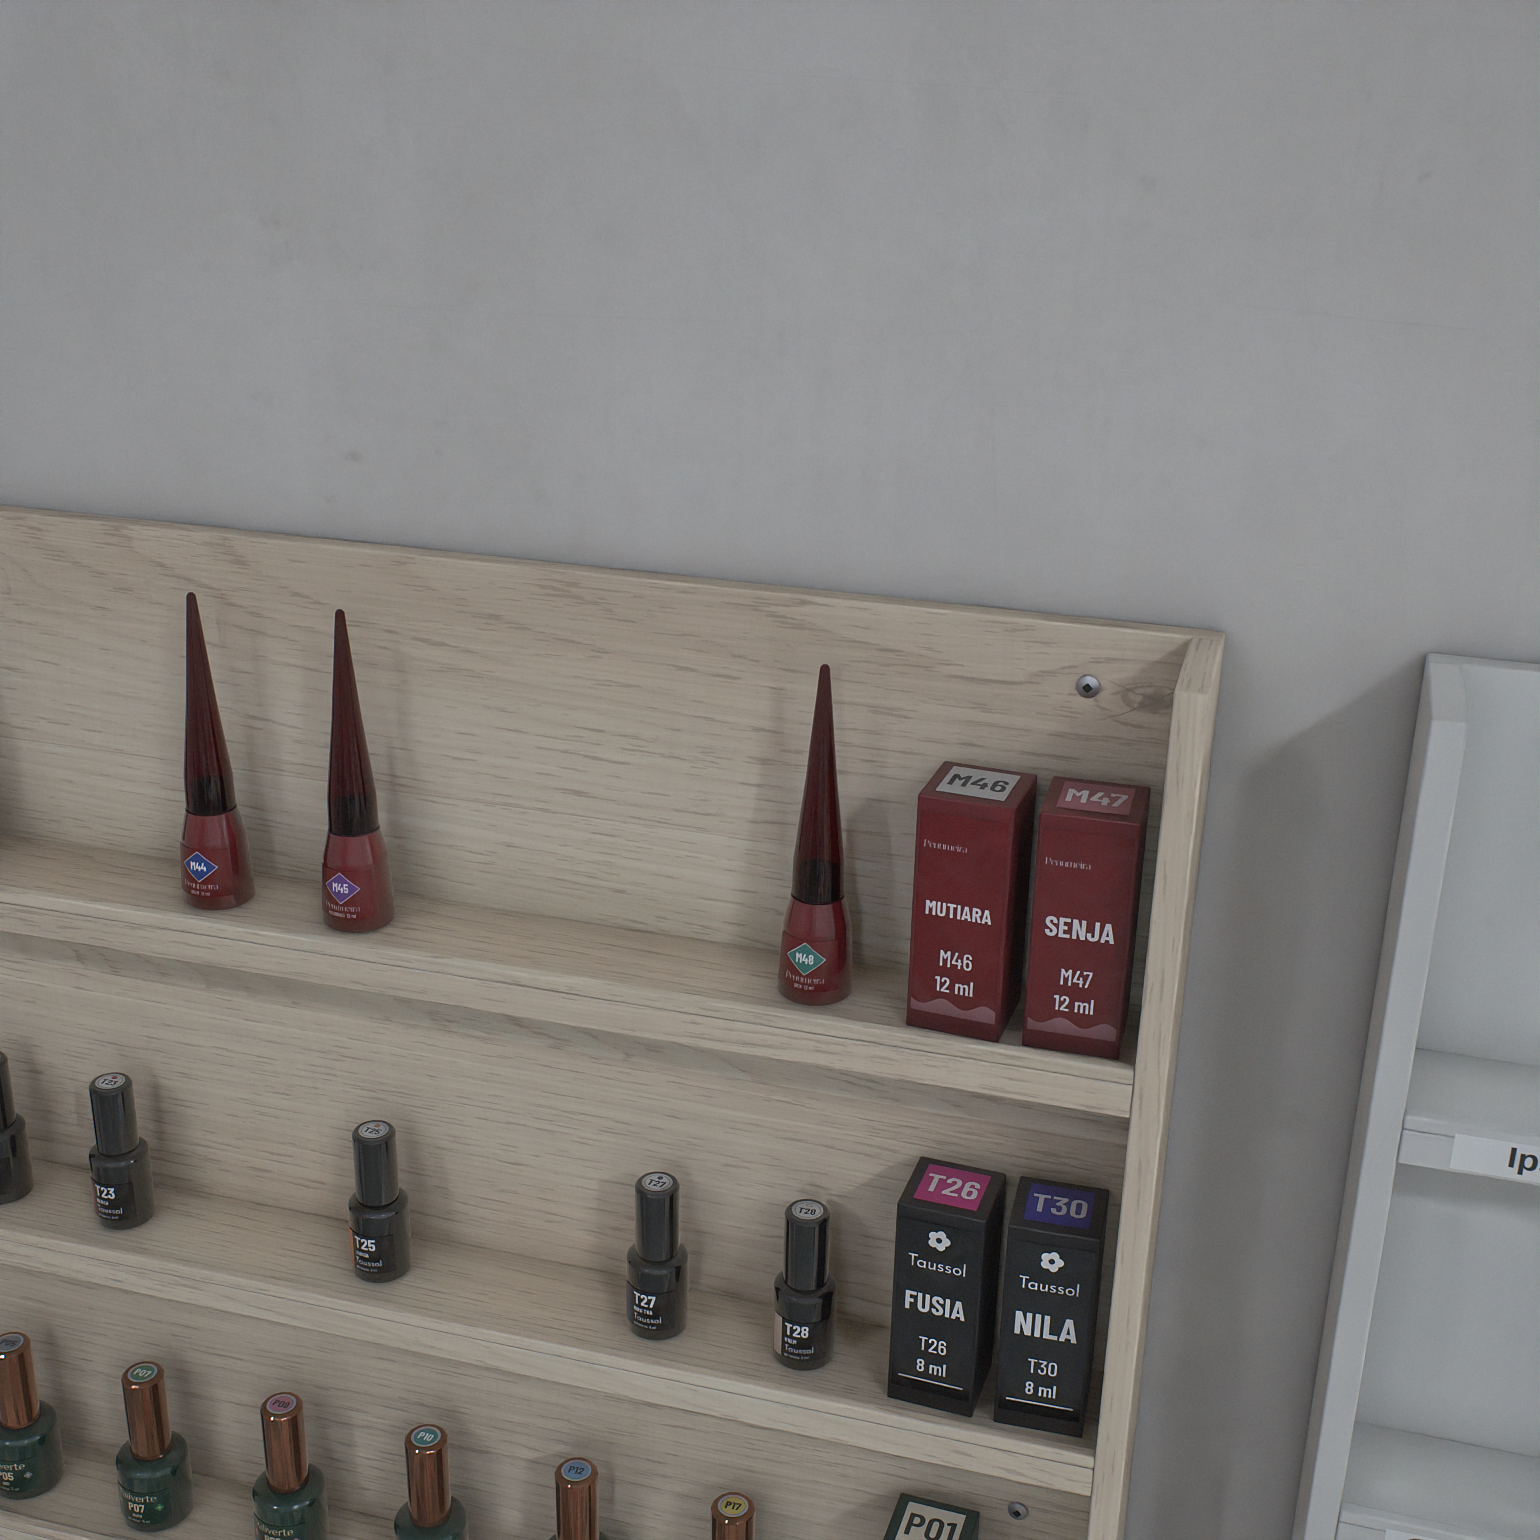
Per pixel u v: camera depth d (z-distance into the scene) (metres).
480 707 0.688
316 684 0.704
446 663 0.686
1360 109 0.552
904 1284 0.678
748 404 0.633
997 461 0.617
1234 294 0.579
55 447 0.711
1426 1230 0.659
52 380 0.702
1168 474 0.604
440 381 0.660
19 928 0.714
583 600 0.662
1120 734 0.627
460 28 0.615
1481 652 0.597
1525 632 0.591
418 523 0.682
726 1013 0.643
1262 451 0.593
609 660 0.668
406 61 0.624
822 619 0.641
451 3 0.613
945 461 0.622
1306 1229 0.684
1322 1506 0.647
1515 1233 0.651
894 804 0.657
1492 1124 0.585
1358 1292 0.615
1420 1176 0.653
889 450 0.626
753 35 0.591
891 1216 0.717
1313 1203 0.680
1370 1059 0.619
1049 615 0.625
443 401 0.662
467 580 0.672
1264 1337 0.705
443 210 0.638
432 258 0.645
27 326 0.697
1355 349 0.576
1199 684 0.567
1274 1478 0.725
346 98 0.634
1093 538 0.617
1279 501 0.597
